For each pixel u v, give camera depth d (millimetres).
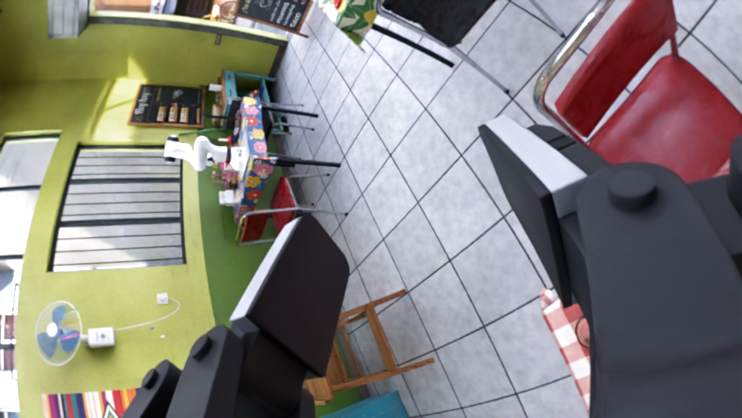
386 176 1949
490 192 1348
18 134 1516
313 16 2825
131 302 1643
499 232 1317
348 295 2372
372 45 2007
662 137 453
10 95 1516
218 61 3229
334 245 83
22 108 1603
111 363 1330
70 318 1179
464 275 1485
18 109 1561
